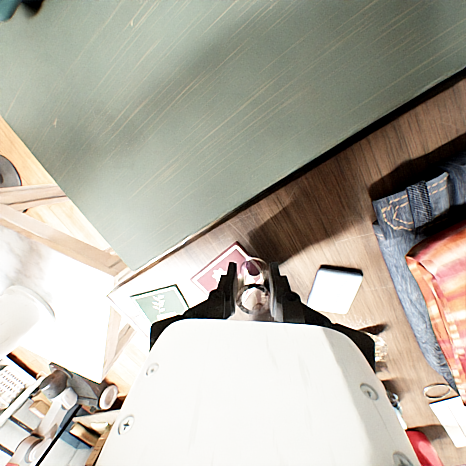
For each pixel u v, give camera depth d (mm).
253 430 50
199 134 110
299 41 86
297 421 52
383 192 142
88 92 109
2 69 110
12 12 84
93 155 125
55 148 127
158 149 117
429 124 120
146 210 136
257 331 86
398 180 137
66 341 408
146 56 98
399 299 170
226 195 123
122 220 143
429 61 81
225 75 96
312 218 159
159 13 89
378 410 54
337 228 159
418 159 129
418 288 149
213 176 119
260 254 180
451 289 107
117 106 110
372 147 131
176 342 83
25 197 401
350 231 158
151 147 117
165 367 72
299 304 111
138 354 1582
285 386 61
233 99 100
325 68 89
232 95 100
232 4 84
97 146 122
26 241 301
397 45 81
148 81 103
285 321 99
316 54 87
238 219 169
